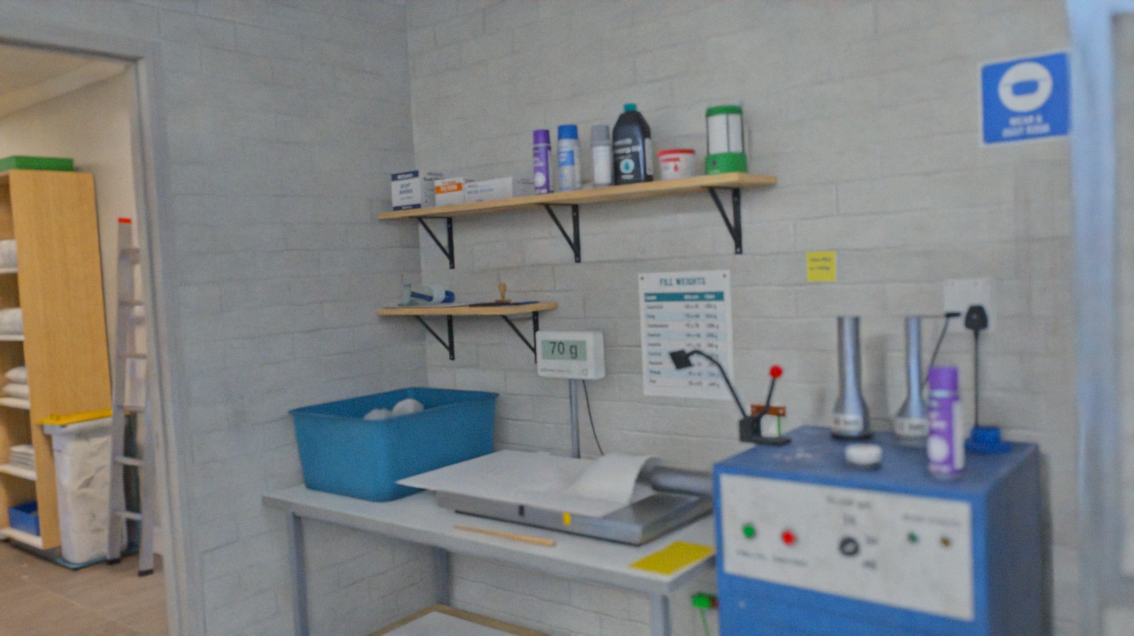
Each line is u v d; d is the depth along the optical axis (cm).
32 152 537.4
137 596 411.7
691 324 251.5
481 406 274.7
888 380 218.8
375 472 246.5
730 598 180.9
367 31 300.2
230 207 260.1
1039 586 184.9
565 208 276.5
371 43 301.5
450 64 302.1
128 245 466.9
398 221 310.5
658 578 179.0
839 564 165.6
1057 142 192.4
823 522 166.9
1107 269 118.3
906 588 158.2
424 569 319.1
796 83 227.5
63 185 474.8
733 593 180.0
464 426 269.4
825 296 227.1
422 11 308.4
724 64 239.5
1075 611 197.2
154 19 242.6
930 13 206.3
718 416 248.8
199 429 252.1
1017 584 168.7
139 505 487.6
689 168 234.4
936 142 207.7
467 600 317.1
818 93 224.1
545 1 275.1
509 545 204.9
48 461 468.1
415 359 316.3
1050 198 194.0
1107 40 116.4
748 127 236.6
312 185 282.5
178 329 247.0
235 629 260.5
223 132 258.5
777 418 237.0
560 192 258.9
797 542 170.5
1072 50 121.0
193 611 250.0
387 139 306.8
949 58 204.5
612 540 202.1
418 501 247.7
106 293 492.4
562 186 257.8
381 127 304.7
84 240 483.1
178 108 247.8
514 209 283.9
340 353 290.7
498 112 290.5
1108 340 118.9
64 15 224.4
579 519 203.8
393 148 308.9
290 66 276.4
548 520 209.6
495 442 302.7
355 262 295.7
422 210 284.3
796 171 229.3
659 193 245.4
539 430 290.1
